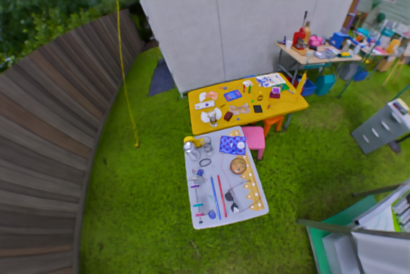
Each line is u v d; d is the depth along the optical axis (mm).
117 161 1628
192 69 1697
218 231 1020
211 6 1054
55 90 1157
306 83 1751
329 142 1257
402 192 316
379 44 1138
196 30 1256
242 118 1078
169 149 1613
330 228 504
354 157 1053
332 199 934
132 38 3680
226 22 1223
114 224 1148
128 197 1329
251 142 1155
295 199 1036
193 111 1219
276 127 1442
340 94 1511
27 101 777
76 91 1539
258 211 589
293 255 764
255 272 762
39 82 921
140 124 1936
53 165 1019
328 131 1319
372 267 197
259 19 1214
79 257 876
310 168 1163
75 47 1478
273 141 1426
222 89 1325
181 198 1255
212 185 702
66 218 959
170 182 1357
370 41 1111
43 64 956
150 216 1181
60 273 586
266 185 1181
